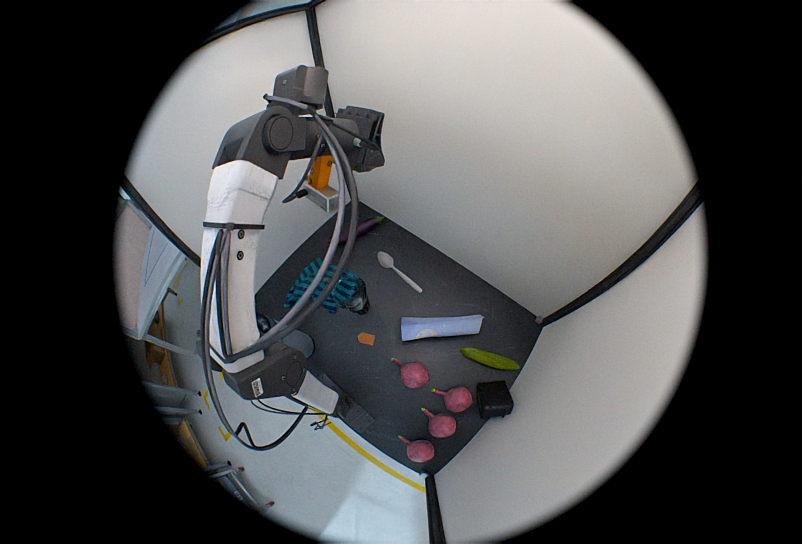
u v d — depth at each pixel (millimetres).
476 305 592
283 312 588
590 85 108
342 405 351
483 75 210
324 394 303
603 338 215
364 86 357
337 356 523
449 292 618
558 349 359
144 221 742
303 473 640
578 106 147
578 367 239
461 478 234
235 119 270
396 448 377
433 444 382
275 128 120
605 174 182
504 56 161
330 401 319
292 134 144
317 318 581
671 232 101
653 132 70
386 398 462
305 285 609
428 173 468
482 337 542
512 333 539
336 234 130
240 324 130
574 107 153
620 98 85
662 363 58
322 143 208
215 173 109
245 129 105
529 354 499
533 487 92
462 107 283
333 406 322
